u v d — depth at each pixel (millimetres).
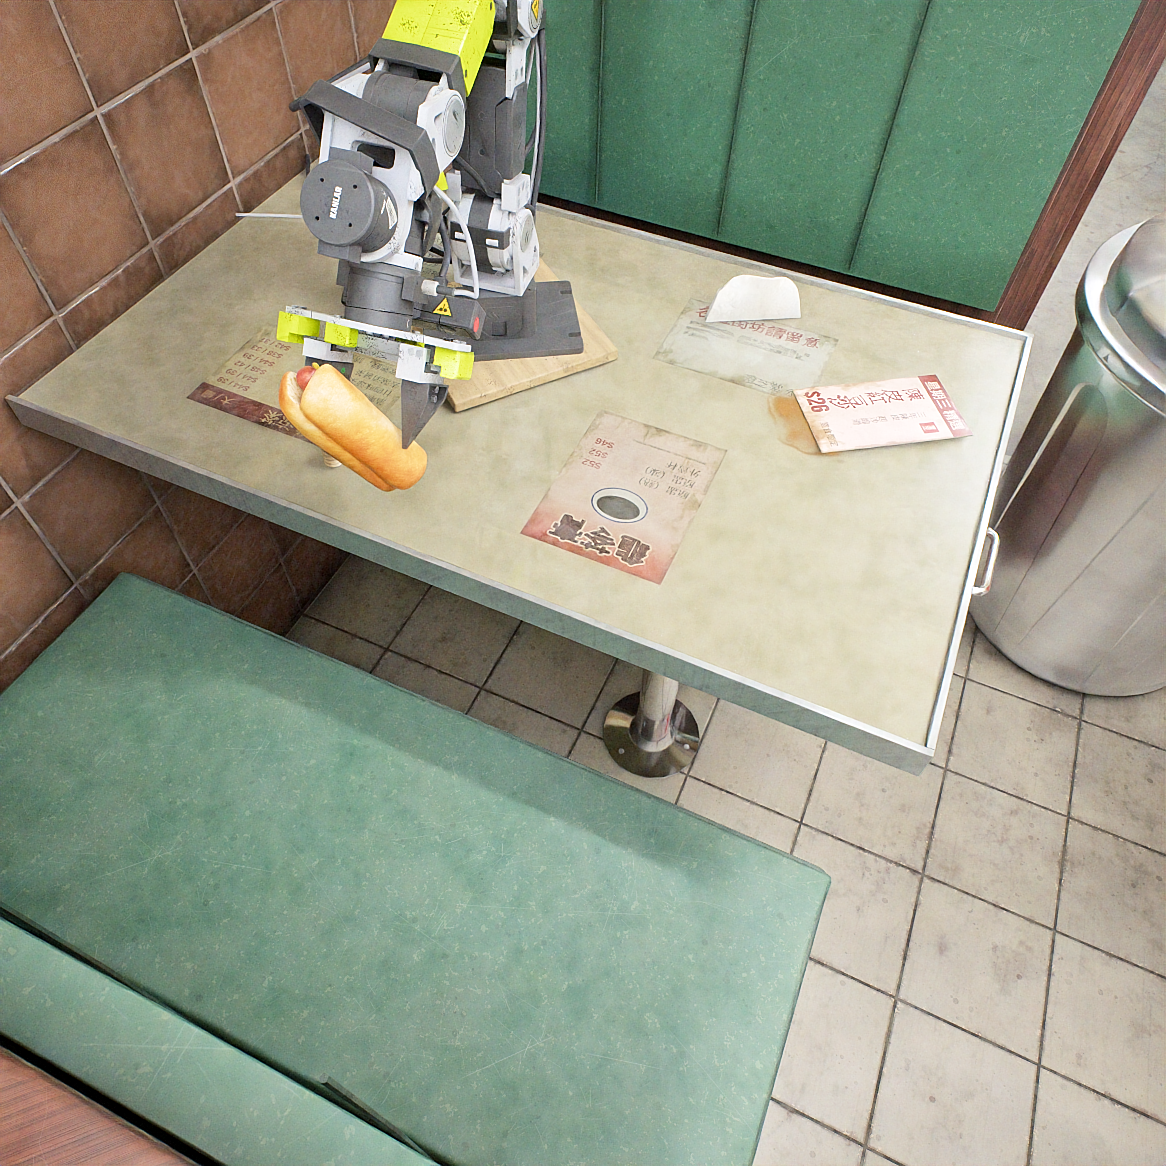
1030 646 1606
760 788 1520
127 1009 404
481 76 824
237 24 1099
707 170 1534
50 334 1002
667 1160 821
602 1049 873
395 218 668
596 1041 877
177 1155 307
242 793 1024
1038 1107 1248
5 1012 403
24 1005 405
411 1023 884
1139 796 1527
